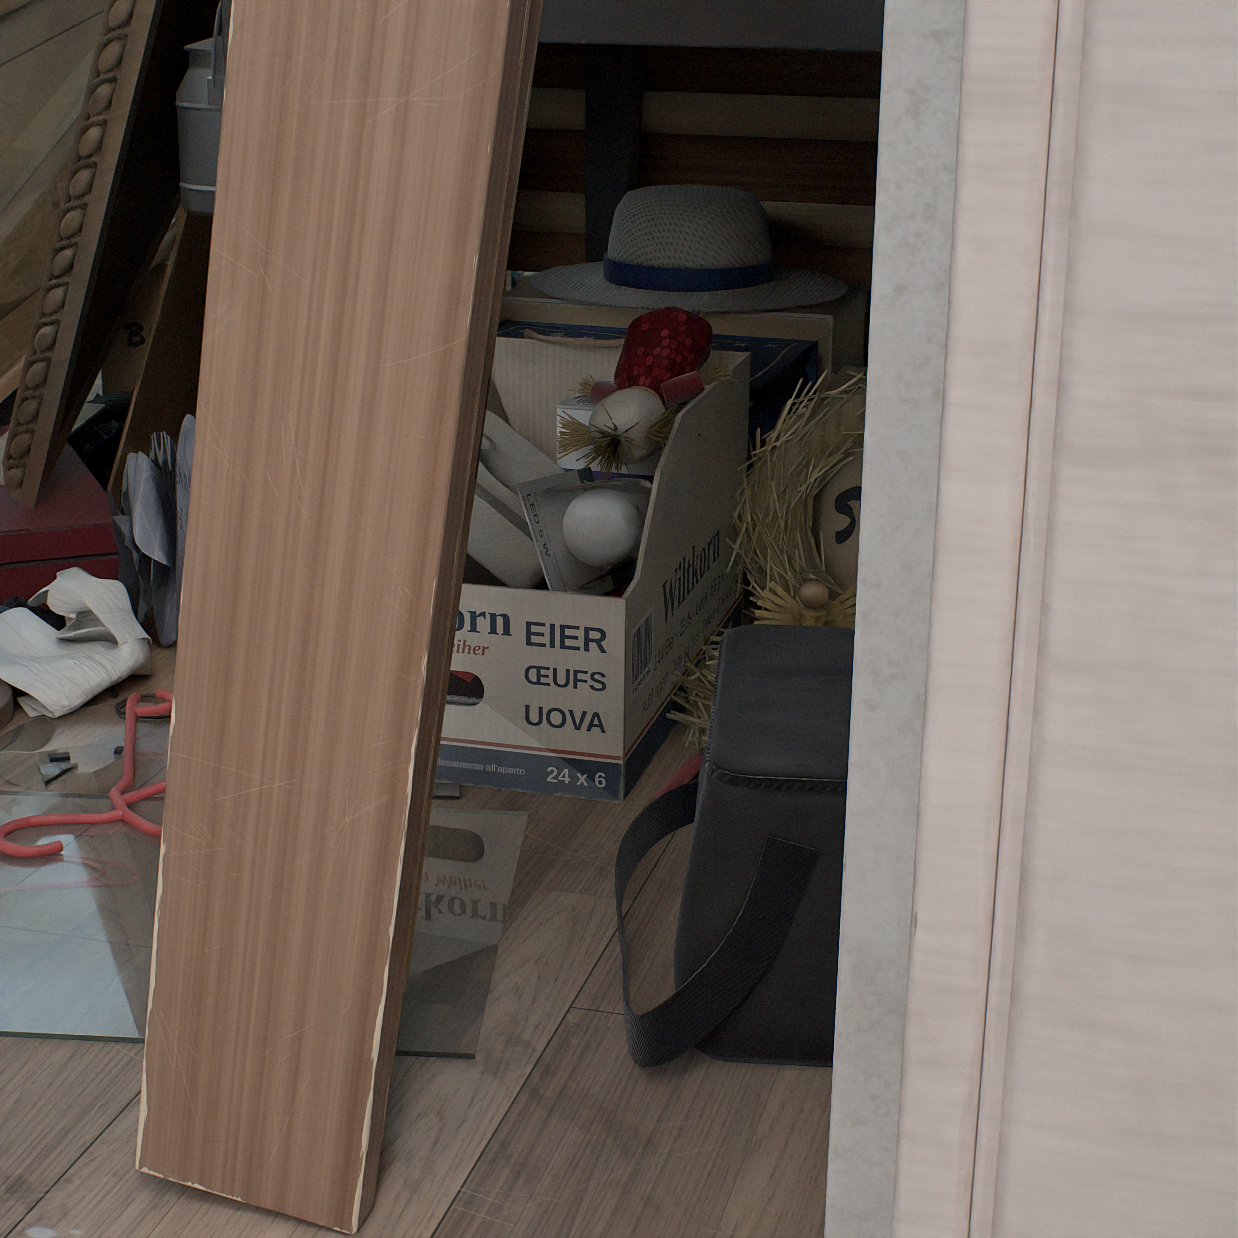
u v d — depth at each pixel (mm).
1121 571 306
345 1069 1047
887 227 509
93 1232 1076
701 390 1800
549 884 1475
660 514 1646
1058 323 309
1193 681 308
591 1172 1135
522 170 2970
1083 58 290
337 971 1031
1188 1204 332
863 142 2839
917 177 503
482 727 1623
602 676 1585
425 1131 1172
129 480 1879
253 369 950
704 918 1214
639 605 1606
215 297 944
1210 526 301
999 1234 344
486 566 1657
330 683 986
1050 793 319
